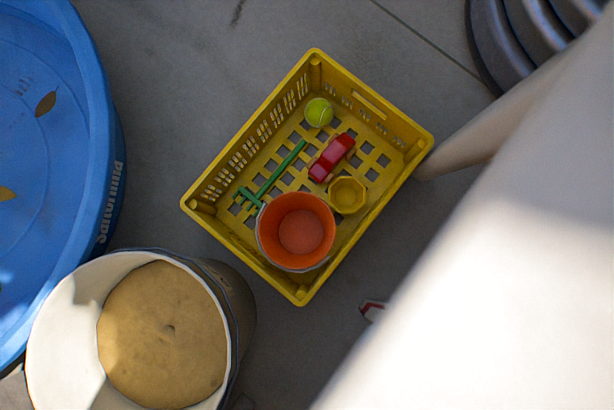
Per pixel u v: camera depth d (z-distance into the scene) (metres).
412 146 0.781
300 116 0.869
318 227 0.835
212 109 0.887
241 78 0.896
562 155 0.152
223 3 0.920
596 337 0.143
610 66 0.156
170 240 0.851
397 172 0.850
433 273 0.149
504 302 0.146
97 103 0.661
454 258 0.149
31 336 0.532
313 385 0.809
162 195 0.865
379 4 0.915
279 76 0.895
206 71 0.899
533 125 0.158
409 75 0.891
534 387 0.142
